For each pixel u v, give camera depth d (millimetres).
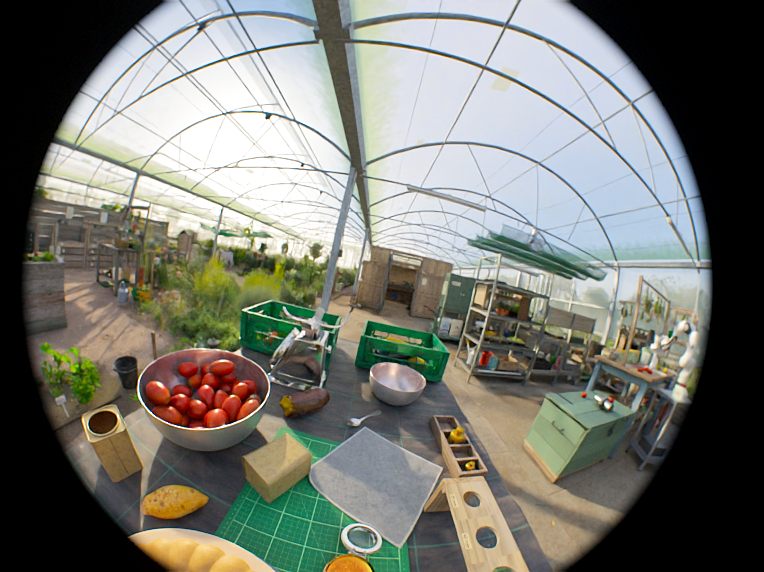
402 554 153
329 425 470
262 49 693
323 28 637
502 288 2665
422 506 252
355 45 850
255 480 227
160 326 1810
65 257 1508
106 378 709
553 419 987
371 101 1506
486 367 2642
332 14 536
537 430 1091
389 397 582
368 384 733
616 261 2483
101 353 859
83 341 784
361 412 556
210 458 251
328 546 158
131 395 744
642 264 1802
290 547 142
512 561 73
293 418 461
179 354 383
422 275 6830
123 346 1132
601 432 655
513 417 1643
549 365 2463
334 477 306
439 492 237
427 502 250
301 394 499
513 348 2414
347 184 2647
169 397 259
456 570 112
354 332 3876
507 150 2511
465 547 114
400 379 750
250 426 298
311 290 5316
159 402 237
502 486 282
